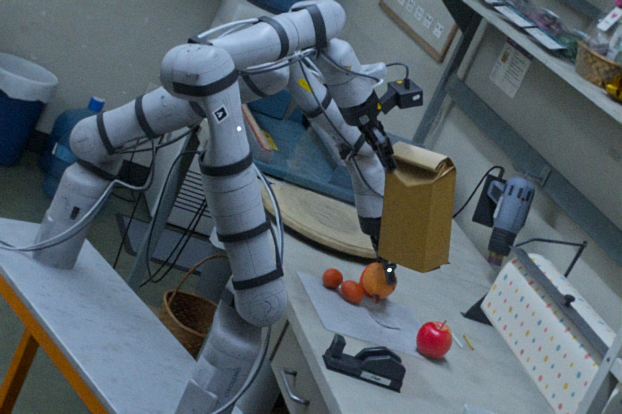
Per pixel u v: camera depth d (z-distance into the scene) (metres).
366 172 3.002
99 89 6.066
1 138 5.730
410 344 3.050
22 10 5.874
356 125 2.652
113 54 6.023
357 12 5.650
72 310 2.862
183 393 2.565
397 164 2.739
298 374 2.905
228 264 4.790
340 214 3.599
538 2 4.212
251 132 3.901
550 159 3.850
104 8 5.943
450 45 4.705
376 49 5.326
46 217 3.022
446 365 3.025
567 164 3.759
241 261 2.444
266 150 3.786
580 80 3.345
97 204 2.983
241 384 2.559
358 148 2.949
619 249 3.310
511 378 3.123
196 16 6.038
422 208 2.705
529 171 3.824
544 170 3.742
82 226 2.961
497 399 2.967
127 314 2.956
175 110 2.834
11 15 5.872
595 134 3.676
